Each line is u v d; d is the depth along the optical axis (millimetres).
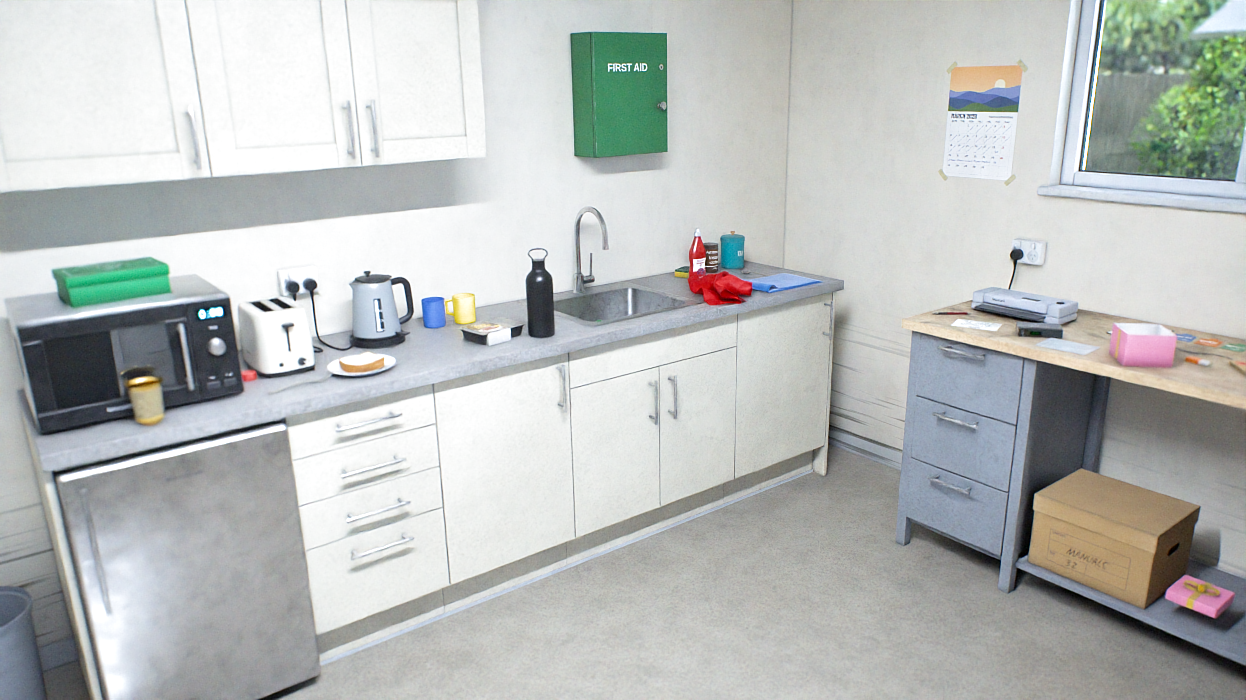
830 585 3194
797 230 4332
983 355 3004
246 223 2873
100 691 2359
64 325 2204
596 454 3217
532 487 3075
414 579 2870
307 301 3048
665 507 3585
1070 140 3291
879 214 3935
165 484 2304
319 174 2978
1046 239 3357
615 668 2767
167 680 2420
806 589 3172
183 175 2431
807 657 2801
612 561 3382
